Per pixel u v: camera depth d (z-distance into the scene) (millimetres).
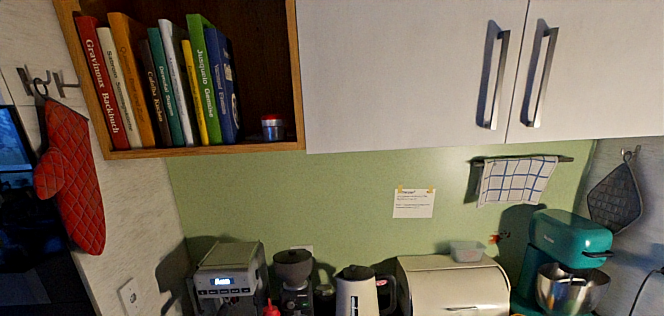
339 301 1224
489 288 1260
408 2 777
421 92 859
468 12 789
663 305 1060
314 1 771
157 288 1149
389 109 874
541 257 1289
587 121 902
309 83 843
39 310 831
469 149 1275
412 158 1283
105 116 878
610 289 1256
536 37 815
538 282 1203
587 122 903
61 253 767
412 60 828
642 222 1114
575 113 892
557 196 1366
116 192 952
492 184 1291
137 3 1053
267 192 1323
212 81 861
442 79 848
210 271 1071
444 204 1366
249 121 1210
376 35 803
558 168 1317
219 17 1074
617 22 806
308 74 834
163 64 834
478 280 1275
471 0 779
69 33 783
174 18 1072
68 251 766
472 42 815
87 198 779
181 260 1350
